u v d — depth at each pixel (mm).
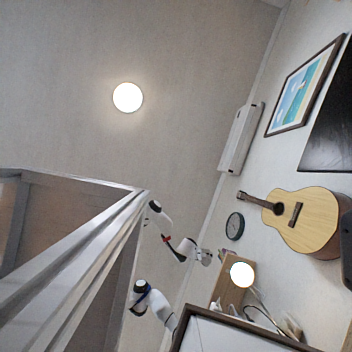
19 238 461
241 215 1406
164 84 2089
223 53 2092
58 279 91
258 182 1354
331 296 648
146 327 2268
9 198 421
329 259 673
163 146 2134
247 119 1685
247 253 1189
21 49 2014
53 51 2026
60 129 2079
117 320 449
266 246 1032
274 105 1518
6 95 2038
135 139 2117
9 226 425
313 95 1054
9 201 422
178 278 2244
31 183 422
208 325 480
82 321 485
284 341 518
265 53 2096
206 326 474
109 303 485
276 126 1348
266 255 1008
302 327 711
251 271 846
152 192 2164
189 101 2112
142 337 2274
